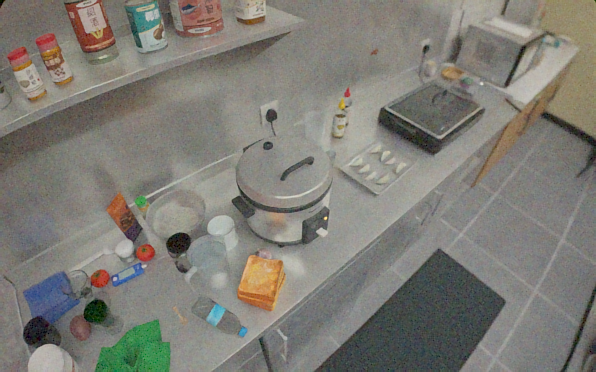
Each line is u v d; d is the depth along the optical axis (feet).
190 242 2.868
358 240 3.430
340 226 3.559
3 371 2.871
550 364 4.965
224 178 4.077
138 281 3.038
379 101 5.476
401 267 6.461
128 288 2.980
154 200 3.658
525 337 5.365
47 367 2.269
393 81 5.793
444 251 6.731
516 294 5.990
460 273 6.336
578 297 5.859
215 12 2.284
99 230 3.348
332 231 3.509
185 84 3.095
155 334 2.676
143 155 3.239
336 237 3.453
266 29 2.459
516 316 5.665
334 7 3.792
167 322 2.765
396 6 4.577
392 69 5.569
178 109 3.209
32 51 2.012
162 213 3.500
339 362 5.154
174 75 2.958
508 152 9.211
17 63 1.541
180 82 3.045
